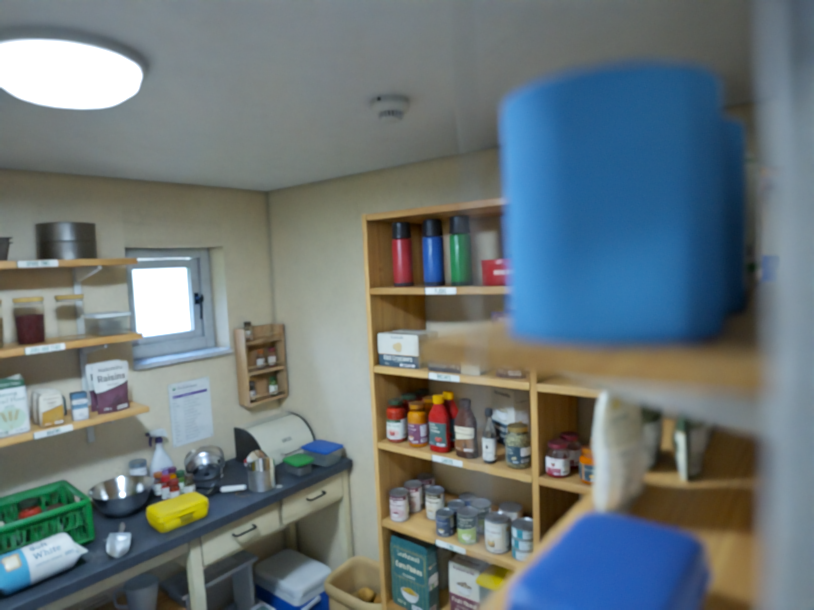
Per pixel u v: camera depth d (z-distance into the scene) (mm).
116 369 2062
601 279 367
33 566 1584
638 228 357
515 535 1750
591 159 364
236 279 2758
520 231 416
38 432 1800
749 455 914
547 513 1712
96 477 2203
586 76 361
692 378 329
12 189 1956
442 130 1744
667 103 351
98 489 2148
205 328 2761
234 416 2749
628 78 351
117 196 2273
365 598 2414
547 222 388
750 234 851
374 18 921
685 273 361
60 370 2096
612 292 365
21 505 1822
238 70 1129
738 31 1014
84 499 1901
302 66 1128
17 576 1545
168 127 1537
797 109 185
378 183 2420
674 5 902
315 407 2804
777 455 197
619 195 359
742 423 411
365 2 861
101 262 1973
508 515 1834
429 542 2044
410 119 1593
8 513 1941
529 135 397
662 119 352
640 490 805
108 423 2041
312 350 2783
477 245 2130
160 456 2365
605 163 360
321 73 1176
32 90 955
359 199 2498
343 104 1413
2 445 1713
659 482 830
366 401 2573
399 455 2171
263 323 2895
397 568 2081
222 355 2694
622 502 726
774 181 192
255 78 1184
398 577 2081
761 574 570
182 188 2515
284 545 3006
